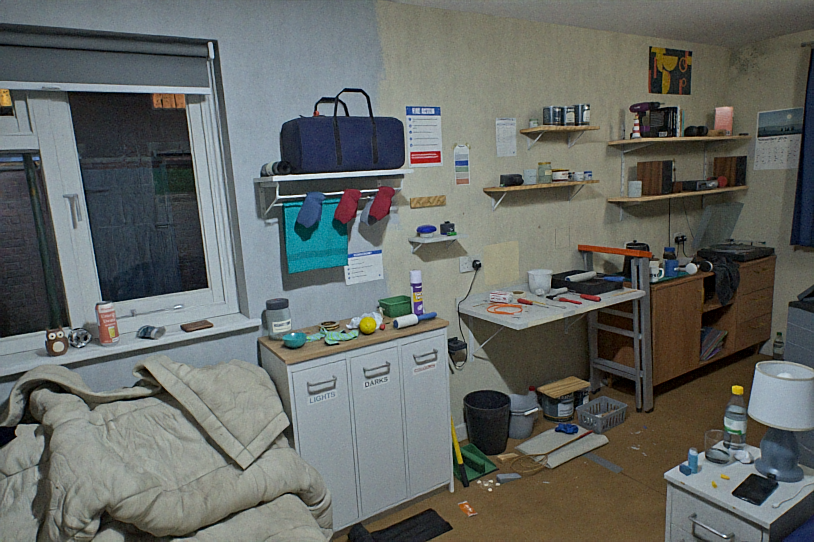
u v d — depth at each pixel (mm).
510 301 2877
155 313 2233
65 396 1714
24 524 1525
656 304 3161
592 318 3418
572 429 2948
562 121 2995
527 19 2888
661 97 3602
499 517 2332
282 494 1889
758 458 1662
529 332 3216
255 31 2157
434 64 2623
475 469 2695
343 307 2528
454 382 2952
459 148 2764
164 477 1729
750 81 3874
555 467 2693
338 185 2435
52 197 1992
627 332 3173
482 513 2366
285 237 2248
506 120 2907
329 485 2172
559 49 3052
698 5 2815
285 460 1906
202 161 2275
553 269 3257
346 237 2361
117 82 1987
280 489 1859
